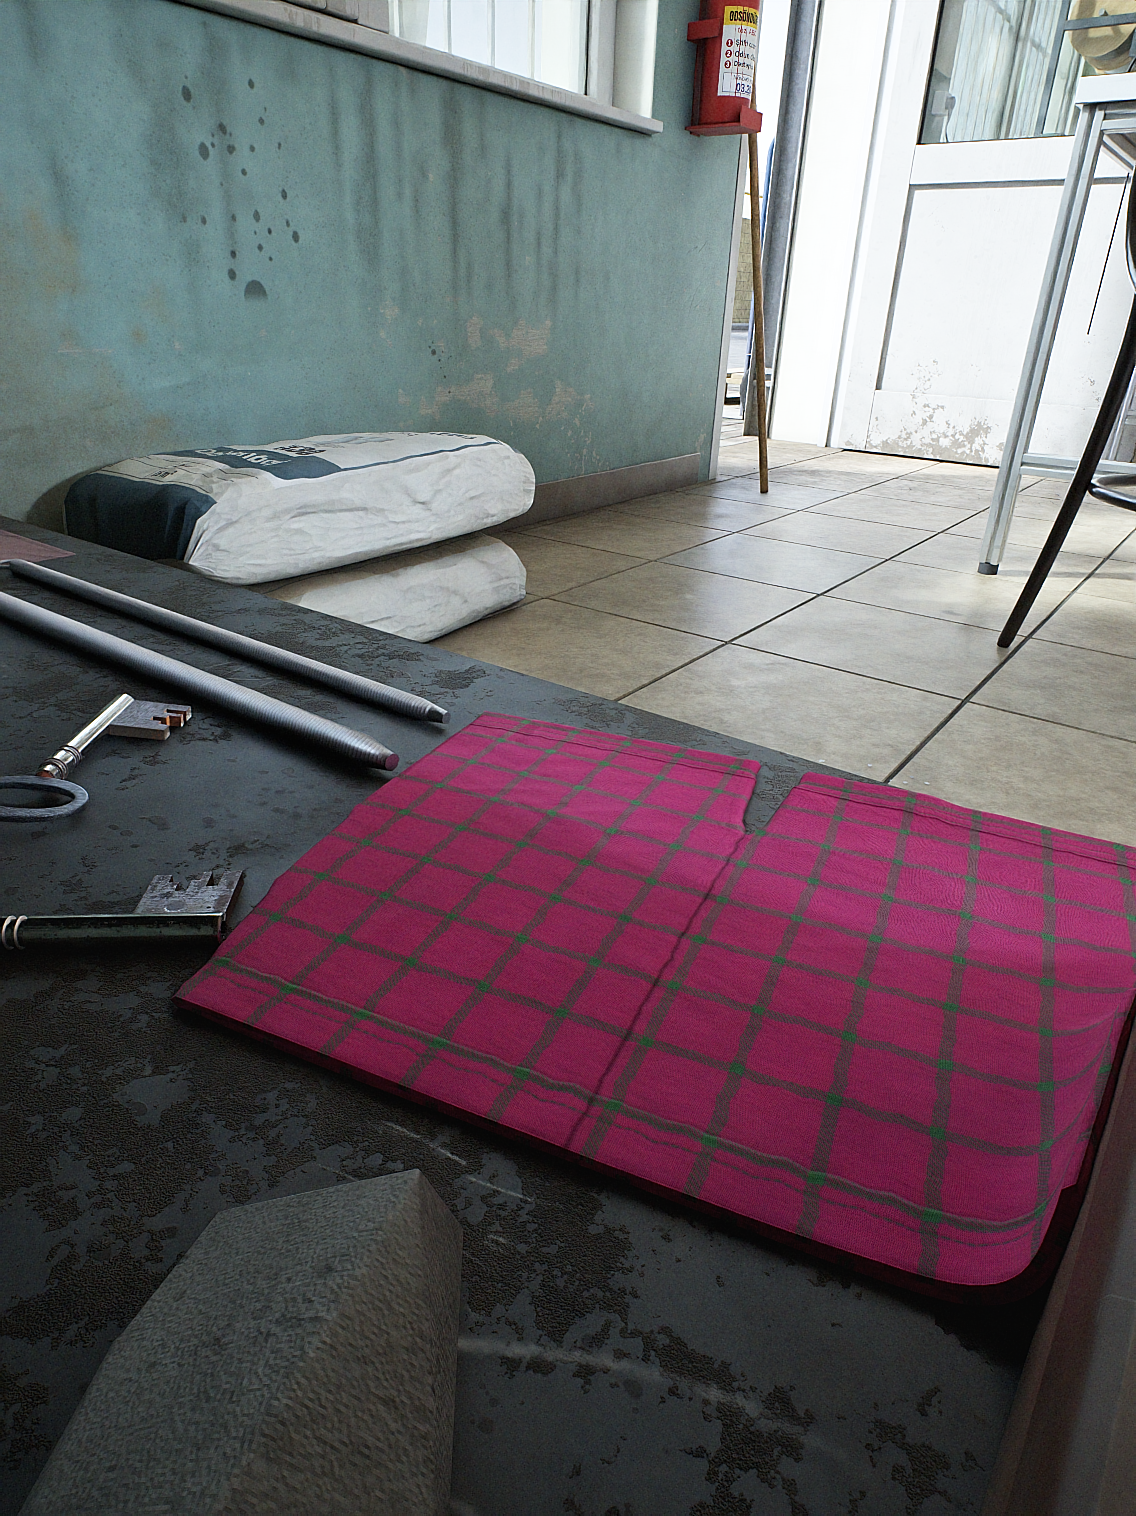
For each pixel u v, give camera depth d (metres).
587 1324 0.218
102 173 1.154
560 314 1.908
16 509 1.186
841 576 1.708
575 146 1.803
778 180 3.187
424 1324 0.187
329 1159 0.257
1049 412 2.833
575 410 2.037
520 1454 0.193
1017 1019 0.310
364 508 1.115
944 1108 0.274
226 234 1.302
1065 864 0.400
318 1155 0.258
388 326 1.570
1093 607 1.579
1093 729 1.109
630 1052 0.290
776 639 1.371
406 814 0.418
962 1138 0.264
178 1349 0.186
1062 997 0.321
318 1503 0.155
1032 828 0.427
